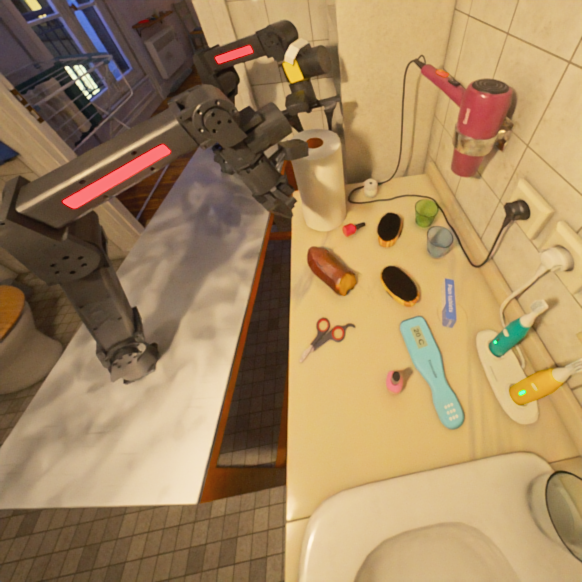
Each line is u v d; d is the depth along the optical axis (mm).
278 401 1162
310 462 446
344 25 658
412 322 584
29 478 437
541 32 427
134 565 871
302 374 536
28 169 1222
